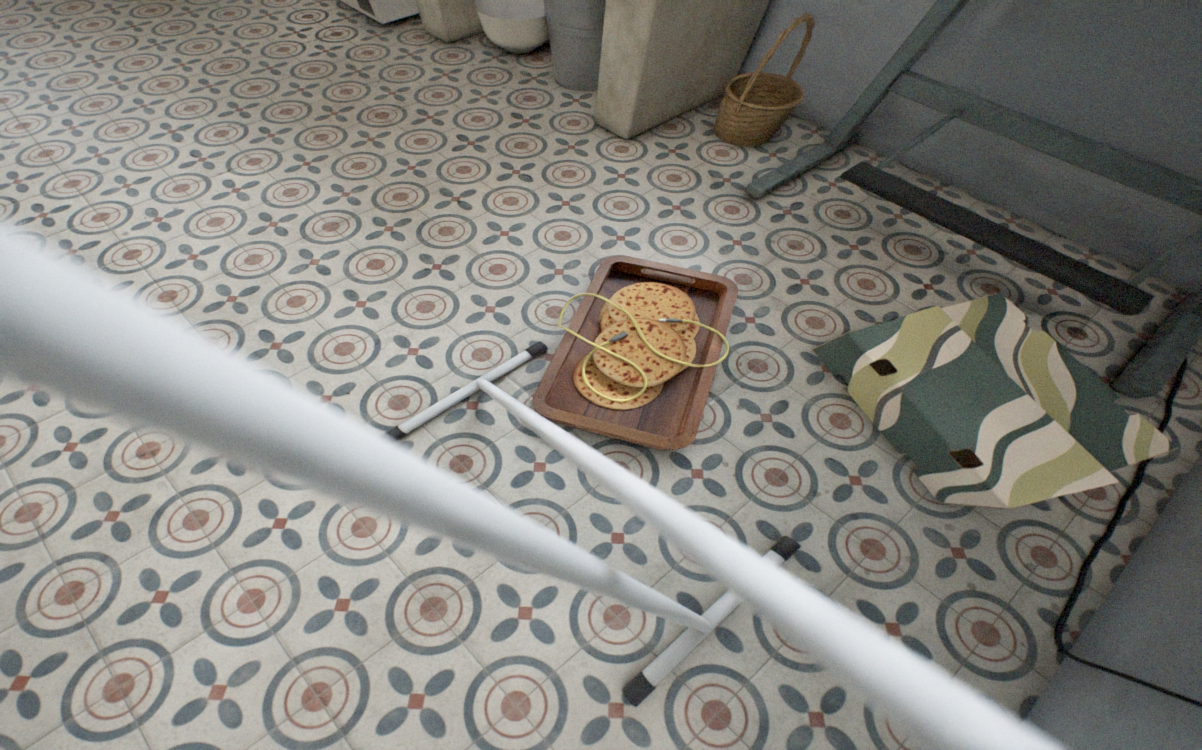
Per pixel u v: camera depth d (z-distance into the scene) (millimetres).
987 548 615
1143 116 716
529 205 937
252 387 71
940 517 634
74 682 525
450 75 1177
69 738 500
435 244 878
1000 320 683
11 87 1118
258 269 839
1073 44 708
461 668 537
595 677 535
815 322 799
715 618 548
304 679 530
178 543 601
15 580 576
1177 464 679
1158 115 704
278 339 764
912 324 651
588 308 745
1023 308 822
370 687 527
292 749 498
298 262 850
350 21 1310
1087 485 534
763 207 945
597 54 1040
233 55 1208
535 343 744
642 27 784
